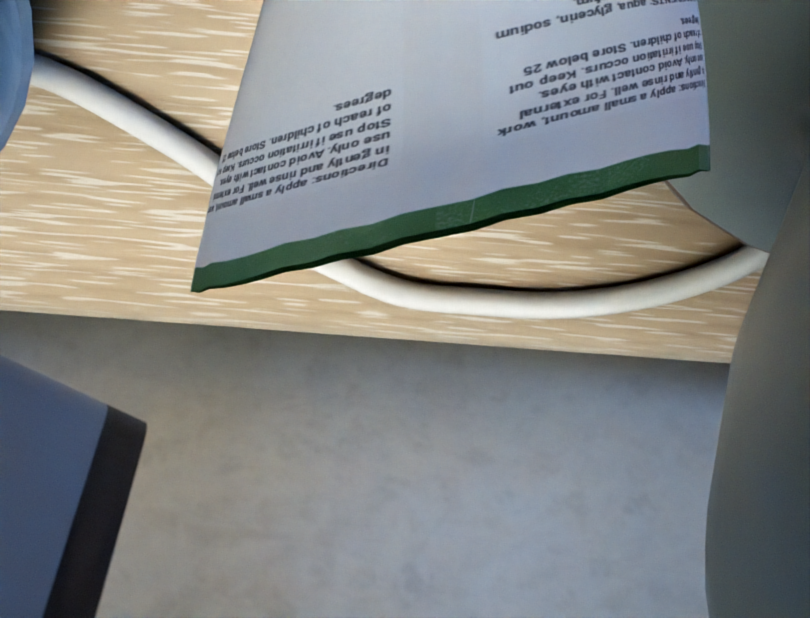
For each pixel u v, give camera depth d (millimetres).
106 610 443
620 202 425
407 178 229
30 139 424
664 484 466
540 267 444
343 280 443
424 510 460
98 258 453
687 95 219
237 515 459
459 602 446
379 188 230
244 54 400
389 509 460
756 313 304
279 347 488
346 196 232
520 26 233
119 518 69
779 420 278
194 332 491
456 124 231
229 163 245
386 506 461
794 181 362
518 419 477
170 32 397
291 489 463
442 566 451
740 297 446
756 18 338
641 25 227
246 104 249
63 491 69
